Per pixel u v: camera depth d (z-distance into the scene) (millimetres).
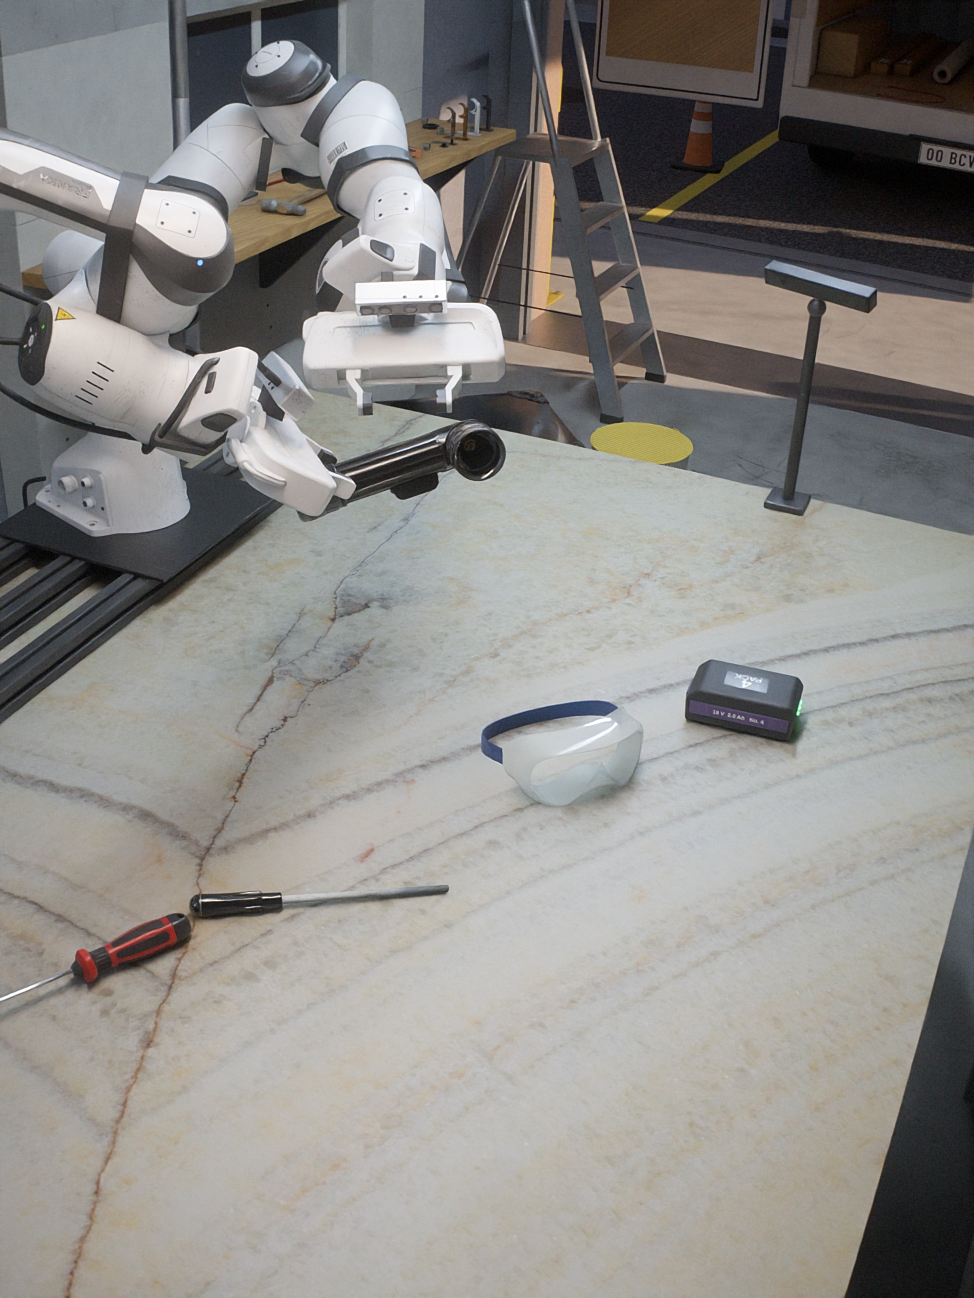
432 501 2119
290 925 1341
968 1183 2017
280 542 1990
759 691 1631
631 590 1919
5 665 1622
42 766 1529
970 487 4114
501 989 1284
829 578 1974
